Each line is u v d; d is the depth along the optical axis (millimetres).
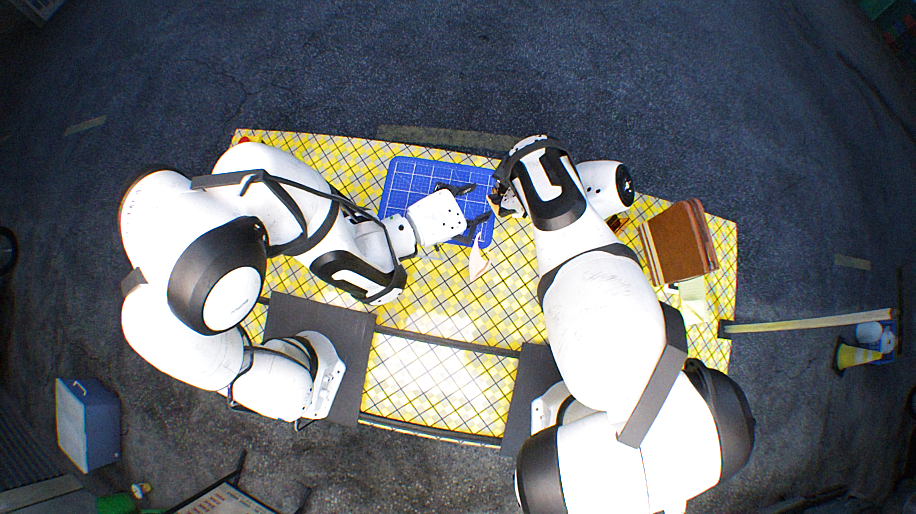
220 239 268
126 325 275
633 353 237
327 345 861
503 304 930
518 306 929
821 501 1095
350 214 614
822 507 969
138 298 284
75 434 1101
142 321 277
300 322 892
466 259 950
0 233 1382
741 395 216
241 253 279
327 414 850
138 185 274
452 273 943
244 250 283
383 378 896
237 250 276
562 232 361
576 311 282
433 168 990
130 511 1284
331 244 466
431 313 925
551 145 488
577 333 268
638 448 225
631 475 216
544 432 288
